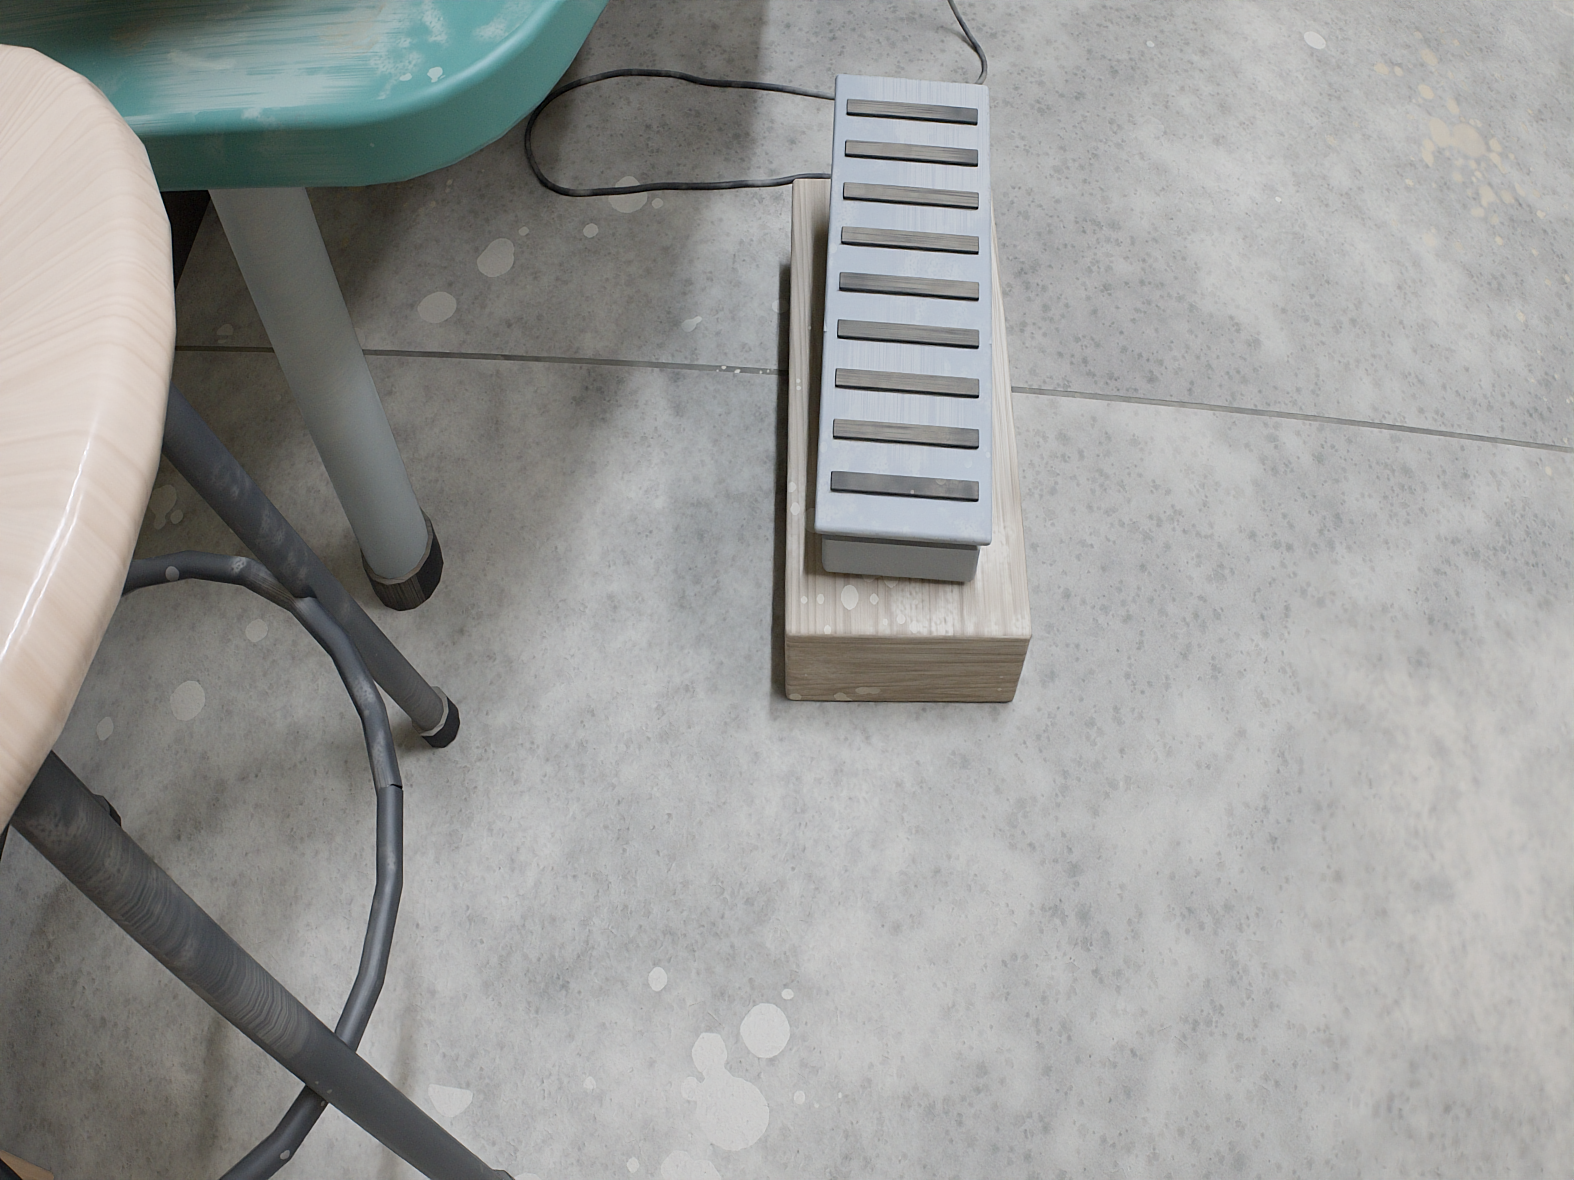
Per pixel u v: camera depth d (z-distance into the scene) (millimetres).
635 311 931
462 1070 682
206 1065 677
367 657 653
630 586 825
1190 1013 696
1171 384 902
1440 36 1112
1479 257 973
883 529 697
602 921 724
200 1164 650
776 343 917
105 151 323
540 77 484
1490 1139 650
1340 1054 681
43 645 260
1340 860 736
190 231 968
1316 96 1057
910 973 710
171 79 462
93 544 273
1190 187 996
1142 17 1098
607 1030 695
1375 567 832
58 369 287
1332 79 1069
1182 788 760
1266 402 896
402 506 758
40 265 304
